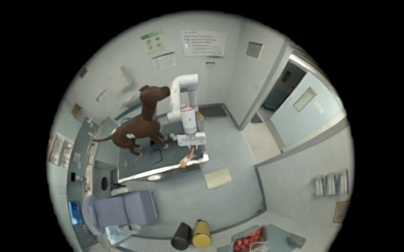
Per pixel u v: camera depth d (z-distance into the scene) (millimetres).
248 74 705
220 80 1224
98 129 914
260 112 2045
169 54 492
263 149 1670
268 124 1768
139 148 728
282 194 840
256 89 767
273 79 426
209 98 1732
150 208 1117
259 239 557
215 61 760
